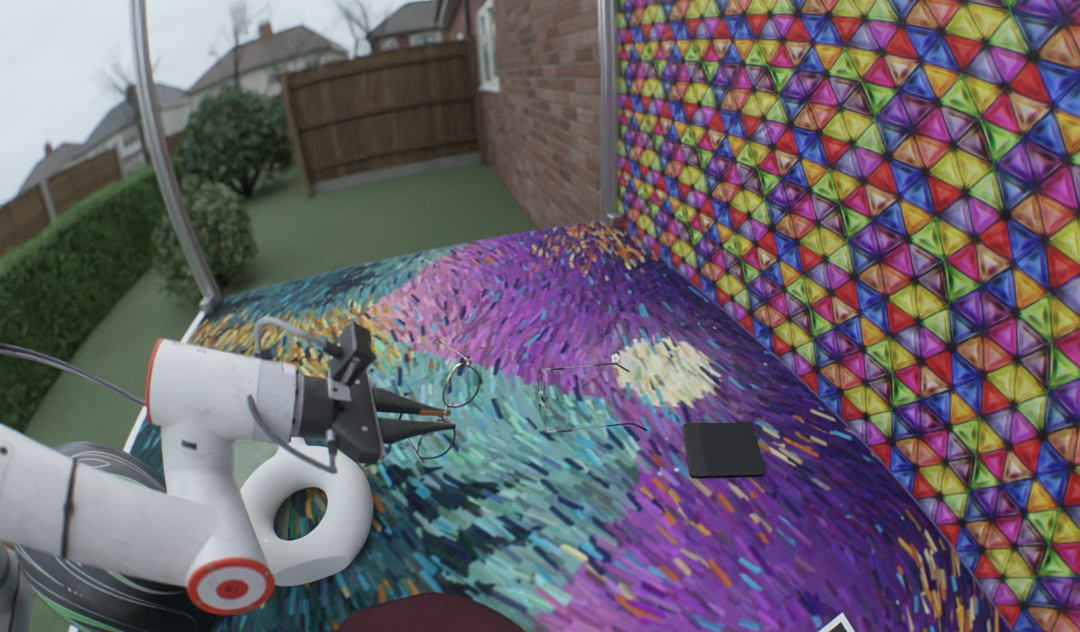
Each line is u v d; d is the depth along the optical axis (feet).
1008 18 0.393
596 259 3.283
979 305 0.881
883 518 1.169
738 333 2.349
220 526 0.704
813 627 0.896
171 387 0.749
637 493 1.517
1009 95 0.530
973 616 0.576
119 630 0.447
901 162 1.119
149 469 0.947
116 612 0.460
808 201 1.684
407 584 1.212
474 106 16.270
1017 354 0.707
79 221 6.905
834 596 0.969
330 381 1.054
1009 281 0.729
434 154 16.945
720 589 1.120
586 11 4.636
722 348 2.243
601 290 2.869
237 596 0.654
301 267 9.547
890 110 1.086
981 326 0.878
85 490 0.394
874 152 1.236
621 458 1.674
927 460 1.140
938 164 0.948
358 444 1.068
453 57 14.830
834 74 1.289
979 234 0.837
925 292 1.138
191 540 0.600
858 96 1.215
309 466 1.461
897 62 0.958
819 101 1.429
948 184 0.928
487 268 3.254
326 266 9.446
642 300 2.729
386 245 10.233
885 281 1.337
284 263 9.894
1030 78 0.418
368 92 14.589
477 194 13.441
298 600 1.094
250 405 0.882
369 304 2.891
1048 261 0.542
